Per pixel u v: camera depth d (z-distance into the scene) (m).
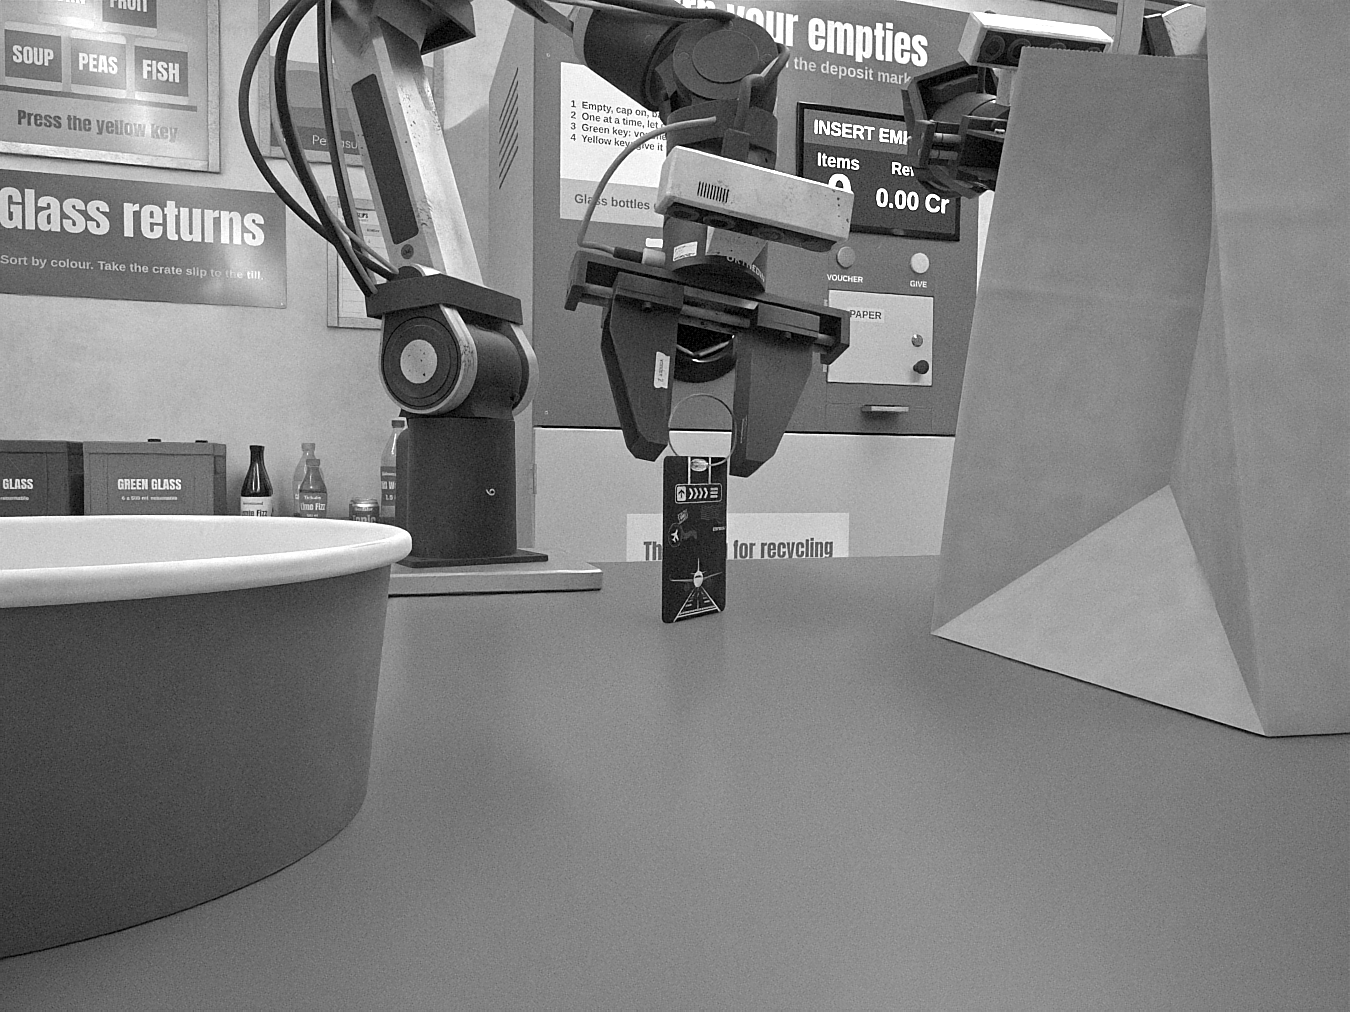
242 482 2.510
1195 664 0.306
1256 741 0.269
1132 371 0.376
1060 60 0.381
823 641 0.415
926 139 0.600
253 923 0.157
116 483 2.192
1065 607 0.372
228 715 0.163
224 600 0.159
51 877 0.147
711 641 0.412
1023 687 0.332
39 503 2.149
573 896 0.168
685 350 1.942
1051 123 0.385
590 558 1.917
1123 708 0.305
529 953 0.149
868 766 0.243
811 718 0.289
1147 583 0.344
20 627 0.140
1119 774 0.239
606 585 0.597
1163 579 0.339
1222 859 0.188
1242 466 0.281
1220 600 0.307
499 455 0.598
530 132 1.903
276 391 2.525
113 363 2.410
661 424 0.462
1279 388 0.284
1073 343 0.386
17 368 2.348
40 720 0.143
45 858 0.146
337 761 0.191
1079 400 0.385
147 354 2.431
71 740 0.146
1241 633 0.287
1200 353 0.337
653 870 0.180
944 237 2.119
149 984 0.139
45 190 2.347
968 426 0.411
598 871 0.179
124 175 2.399
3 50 2.309
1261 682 0.274
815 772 0.238
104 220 2.388
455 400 0.573
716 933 0.156
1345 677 0.278
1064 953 0.151
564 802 0.215
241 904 0.164
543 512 1.885
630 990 0.139
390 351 0.581
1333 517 0.282
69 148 2.351
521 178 2.022
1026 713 0.297
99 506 2.184
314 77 2.518
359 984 0.139
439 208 0.607
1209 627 0.310
